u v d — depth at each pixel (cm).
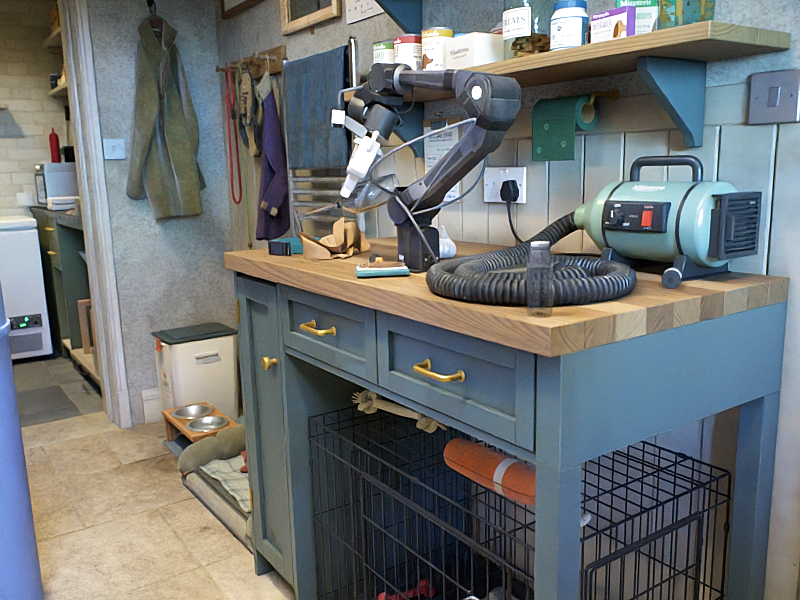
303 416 169.2
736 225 118.7
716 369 113.1
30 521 182.2
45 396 363.3
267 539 190.9
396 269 133.2
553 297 101.5
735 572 132.3
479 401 108.8
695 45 110.6
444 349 114.4
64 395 364.2
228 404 315.3
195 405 299.1
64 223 376.0
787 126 119.3
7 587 171.6
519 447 101.6
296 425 168.4
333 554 180.0
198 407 298.7
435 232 138.5
